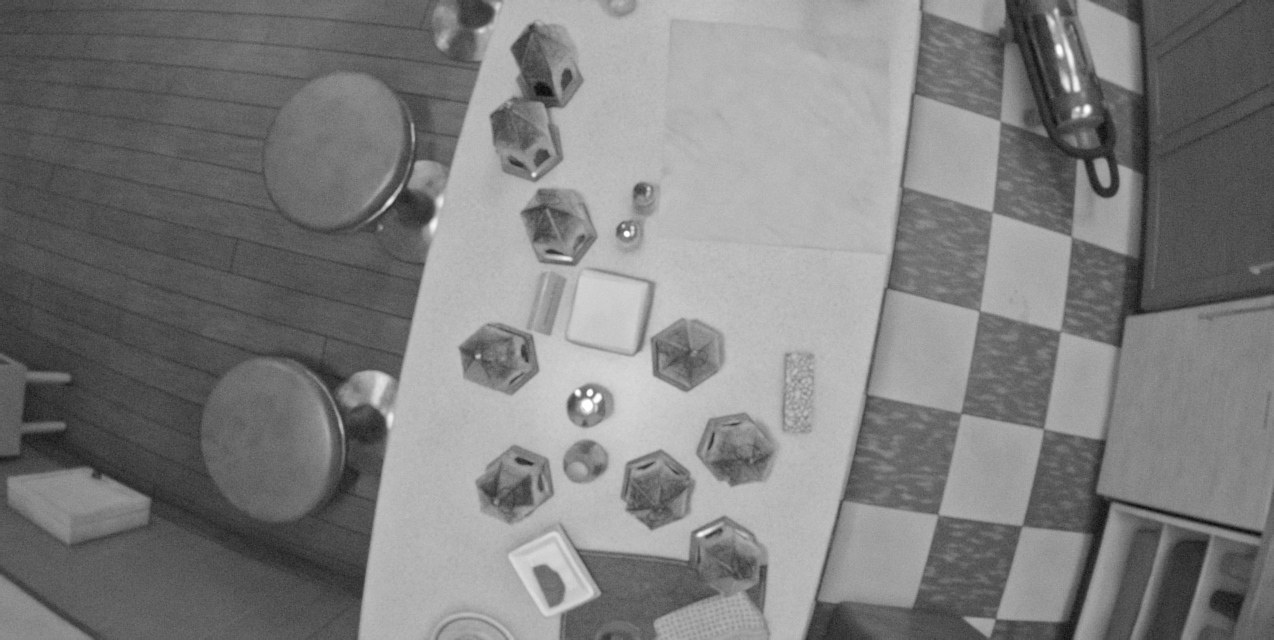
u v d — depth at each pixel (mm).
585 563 1086
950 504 2003
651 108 1158
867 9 1179
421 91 2107
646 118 1156
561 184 1145
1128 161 2109
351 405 1990
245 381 1353
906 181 2091
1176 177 1813
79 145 2093
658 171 1148
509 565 1089
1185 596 1544
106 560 1396
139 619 1207
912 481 2010
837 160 1151
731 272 1134
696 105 1157
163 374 2019
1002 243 2077
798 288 1132
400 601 1081
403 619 1078
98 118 2102
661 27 1171
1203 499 1425
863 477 2011
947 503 2003
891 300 2058
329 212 1388
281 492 1330
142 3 2147
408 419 1109
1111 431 1960
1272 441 1210
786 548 1095
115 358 2021
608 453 1107
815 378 1120
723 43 1168
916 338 2048
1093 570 1921
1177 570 1553
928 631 1732
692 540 1088
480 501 961
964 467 2014
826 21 1175
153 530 1728
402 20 2130
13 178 2082
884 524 1998
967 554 1988
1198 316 1571
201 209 2071
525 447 1107
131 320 2034
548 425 1110
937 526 1997
